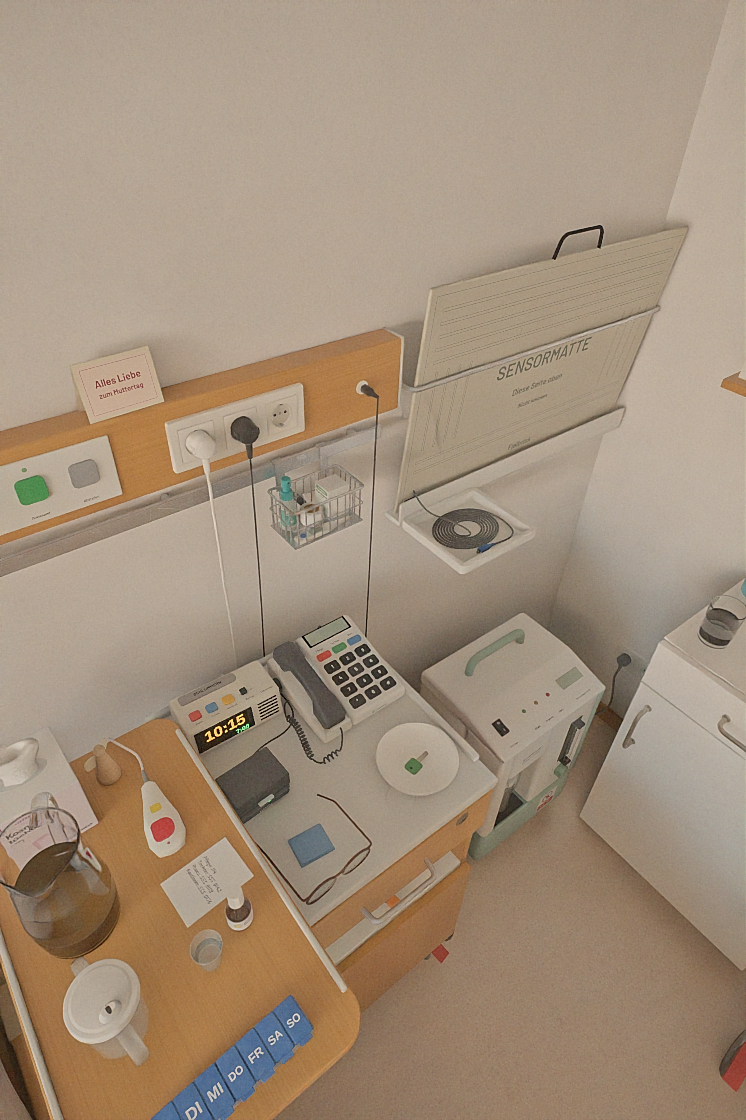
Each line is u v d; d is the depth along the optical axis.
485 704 1.555
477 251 1.182
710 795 1.479
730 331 1.451
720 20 1.243
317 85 0.861
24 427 0.855
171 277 0.878
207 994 0.834
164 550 1.114
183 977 0.847
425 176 1.033
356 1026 0.812
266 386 0.996
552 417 1.560
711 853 1.545
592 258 1.271
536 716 1.562
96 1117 0.741
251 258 0.932
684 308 1.512
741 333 1.435
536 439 1.579
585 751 2.155
